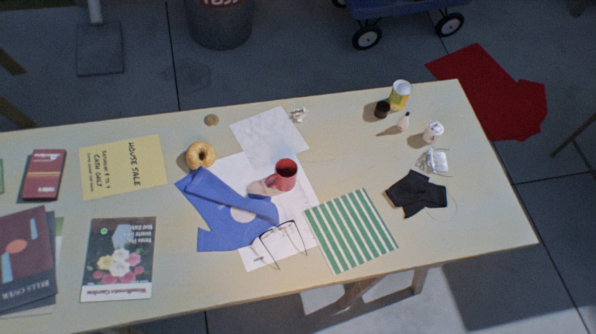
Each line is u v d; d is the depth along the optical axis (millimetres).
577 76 3244
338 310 2293
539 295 2423
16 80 2810
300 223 1677
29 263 1511
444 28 3244
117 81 2873
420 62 3179
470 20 3436
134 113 2766
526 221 1764
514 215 1772
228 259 1588
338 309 2288
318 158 1822
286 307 2279
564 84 3195
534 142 2922
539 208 2686
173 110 2801
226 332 2196
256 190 1728
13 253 1523
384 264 1628
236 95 2900
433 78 3116
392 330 2268
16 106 2718
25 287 1473
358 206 1731
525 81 3170
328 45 3183
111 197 1664
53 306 1460
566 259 2540
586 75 3257
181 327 2190
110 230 1598
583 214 2692
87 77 2868
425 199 1766
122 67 2895
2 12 3071
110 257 1552
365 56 3162
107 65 2889
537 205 2694
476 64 3210
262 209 1669
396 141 1895
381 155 1855
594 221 2675
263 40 3153
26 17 3068
